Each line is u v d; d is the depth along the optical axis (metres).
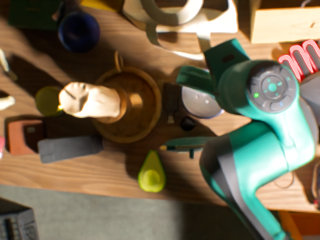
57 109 0.992
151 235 1.819
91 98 0.716
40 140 1.086
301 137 0.562
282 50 0.978
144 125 1.028
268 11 0.689
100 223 1.868
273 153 0.563
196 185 1.020
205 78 0.709
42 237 1.928
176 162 1.030
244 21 0.997
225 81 0.636
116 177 1.062
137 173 1.050
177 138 1.030
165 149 0.936
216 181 0.571
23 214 1.854
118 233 1.851
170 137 1.033
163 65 1.037
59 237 1.910
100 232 1.868
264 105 0.527
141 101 1.028
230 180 0.558
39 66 1.107
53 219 1.916
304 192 0.967
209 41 0.864
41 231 1.929
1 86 1.131
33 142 1.089
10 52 1.125
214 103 0.984
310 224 1.474
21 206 1.950
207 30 0.829
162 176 1.001
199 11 0.839
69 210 1.899
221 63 0.669
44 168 1.103
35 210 1.935
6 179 1.127
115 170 1.062
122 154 1.058
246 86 0.535
